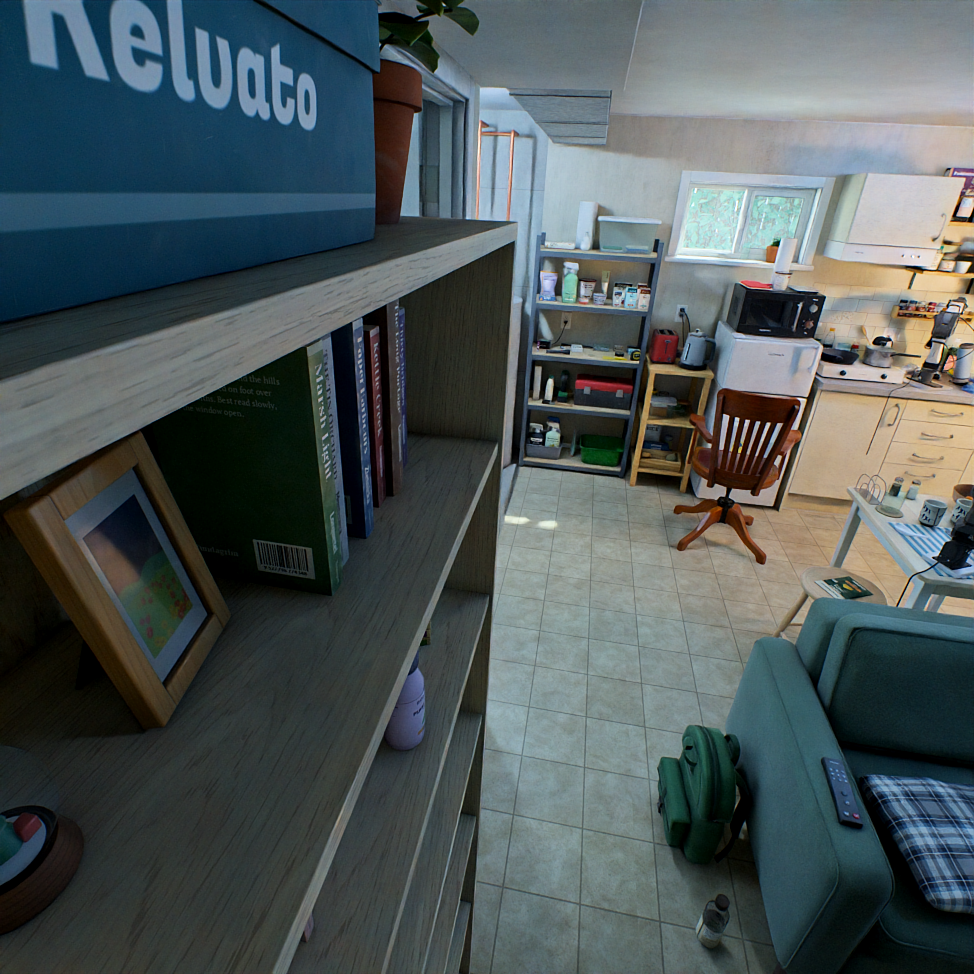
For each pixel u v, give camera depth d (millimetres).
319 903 476
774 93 2568
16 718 334
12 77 113
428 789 572
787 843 1406
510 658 2507
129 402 113
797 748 1461
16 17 112
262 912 251
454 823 804
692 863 1758
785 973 1461
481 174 3730
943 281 3525
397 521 552
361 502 504
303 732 335
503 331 674
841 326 3741
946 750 1573
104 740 324
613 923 1602
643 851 1785
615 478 4154
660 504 3830
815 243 3551
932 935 1232
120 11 136
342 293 205
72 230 131
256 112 197
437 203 1558
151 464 353
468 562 836
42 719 334
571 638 2637
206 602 392
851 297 3654
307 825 286
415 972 647
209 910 250
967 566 1930
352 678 374
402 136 456
